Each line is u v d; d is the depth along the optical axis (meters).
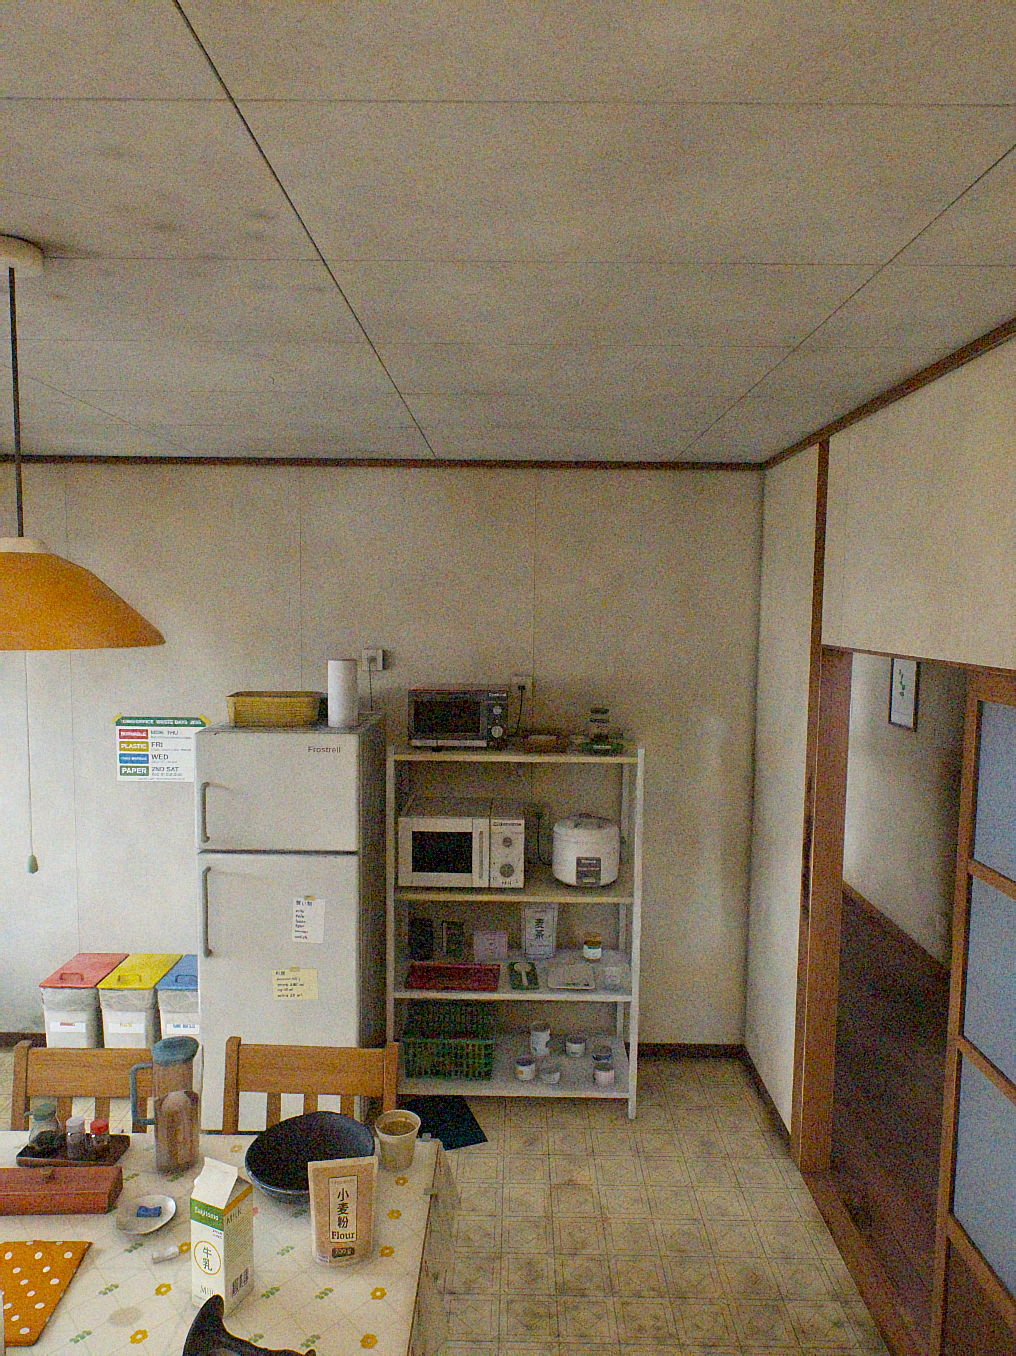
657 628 3.466
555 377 2.149
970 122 1.000
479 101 0.972
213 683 3.502
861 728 5.515
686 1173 2.876
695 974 3.583
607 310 1.654
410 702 3.149
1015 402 1.685
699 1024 3.601
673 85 0.935
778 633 3.200
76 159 1.108
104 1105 1.988
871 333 1.774
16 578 1.319
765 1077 3.293
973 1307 1.848
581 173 1.129
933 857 4.544
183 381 2.232
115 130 1.039
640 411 2.515
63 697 3.513
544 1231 2.602
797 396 2.313
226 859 2.889
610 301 1.605
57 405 2.529
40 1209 1.642
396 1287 1.481
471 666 3.486
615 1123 3.148
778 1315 2.304
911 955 4.703
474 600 3.464
